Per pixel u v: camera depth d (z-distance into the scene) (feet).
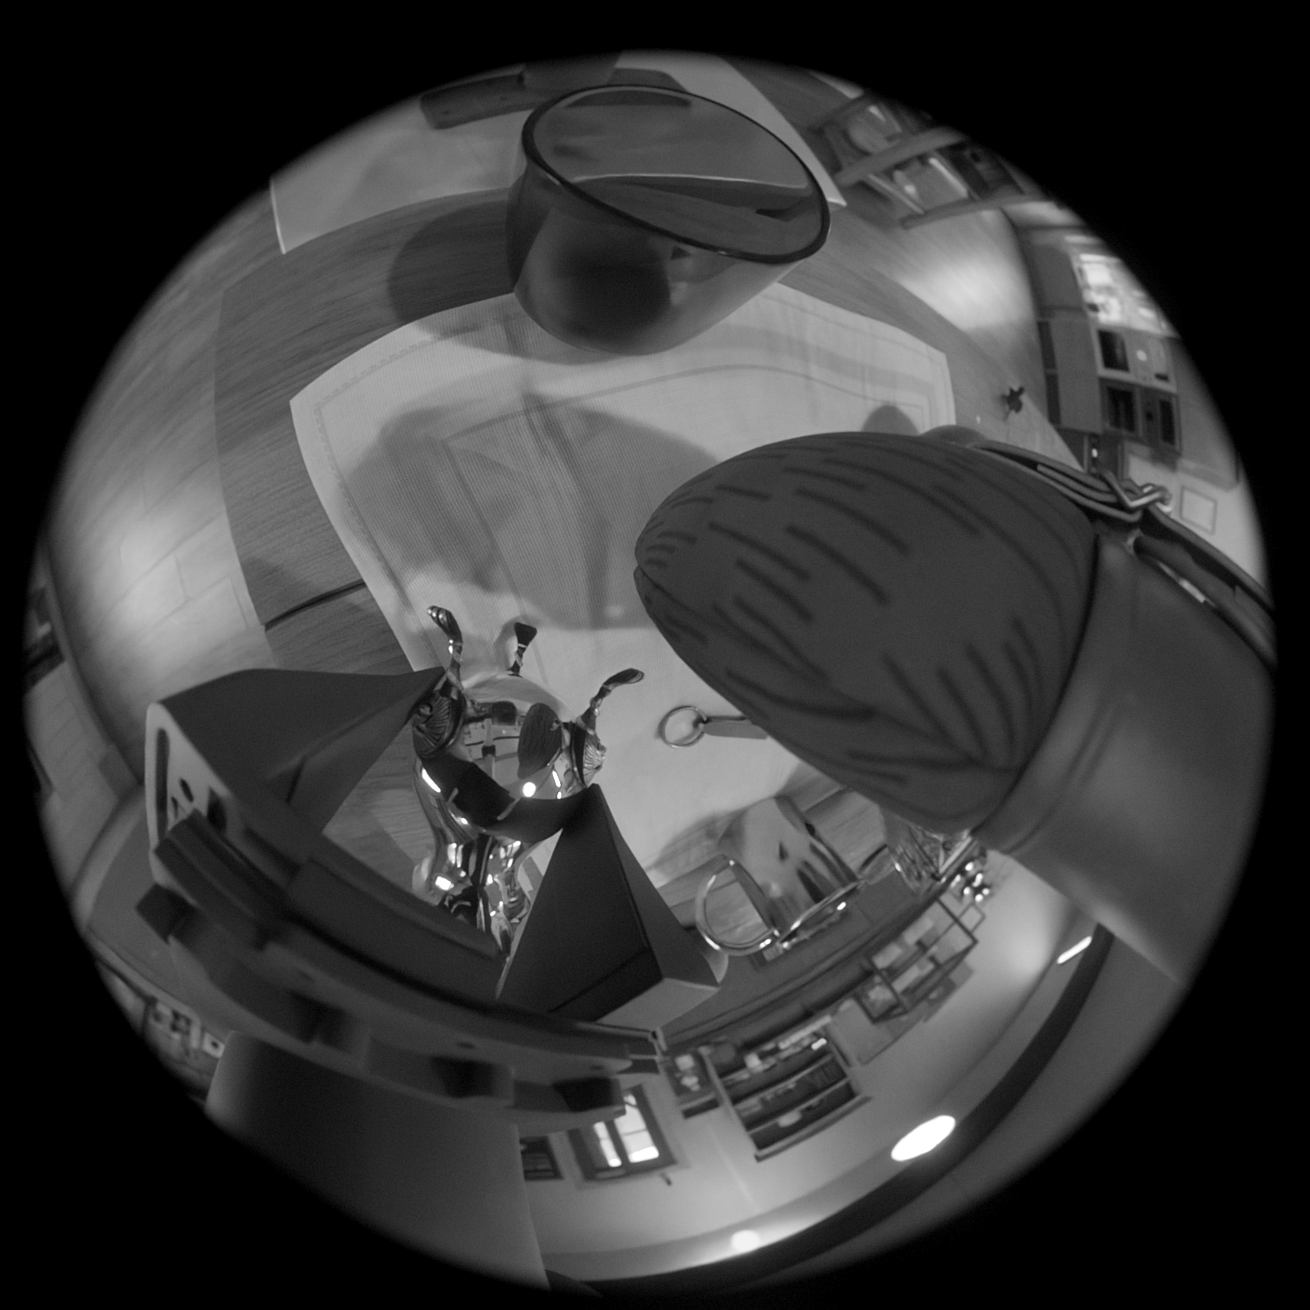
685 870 0.919
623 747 0.631
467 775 0.269
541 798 0.297
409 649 0.423
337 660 0.388
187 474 1.004
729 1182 2.574
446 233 0.166
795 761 0.852
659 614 0.237
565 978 0.213
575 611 0.487
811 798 0.983
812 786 0.952
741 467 0.189
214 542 1.467
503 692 0.316
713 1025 3.610
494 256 0.214
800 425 0.460
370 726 0.190
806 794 0.959
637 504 0.448
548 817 0.308
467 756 0.272
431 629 0.424
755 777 0.817
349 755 0.180
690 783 0.742
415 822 0.553
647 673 0.576
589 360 0.334
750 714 0.175
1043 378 3.740
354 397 0.249
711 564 0.175
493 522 0.396
